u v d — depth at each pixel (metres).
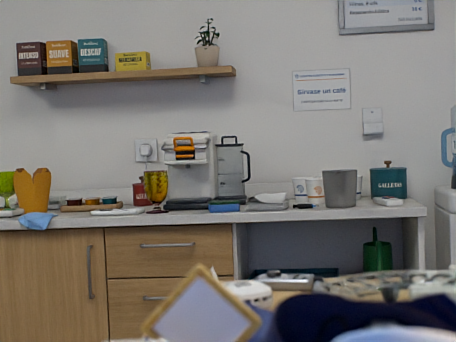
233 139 3.001
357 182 2.788
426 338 0.701
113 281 2.578
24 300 2.611
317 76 2.954
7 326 2.621
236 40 2.979
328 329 0.913
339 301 0.863
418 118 2.931
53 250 2.592
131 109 3.032
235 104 2.993
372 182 2.772
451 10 2.898
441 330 0.839
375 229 2.915
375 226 2.942
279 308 0.867
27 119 3.074
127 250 2.568
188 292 0.932
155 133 3.028
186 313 0.933
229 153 3.005
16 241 2.602
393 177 2.729
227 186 2.770
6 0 3.056
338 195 2.513
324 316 0.892
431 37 2.910
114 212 2.594
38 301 2.606
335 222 2.955
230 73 2.856
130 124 3.036
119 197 3.027
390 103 2.937
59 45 2.921
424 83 2.922
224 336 0.935
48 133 3.069
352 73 2.945
